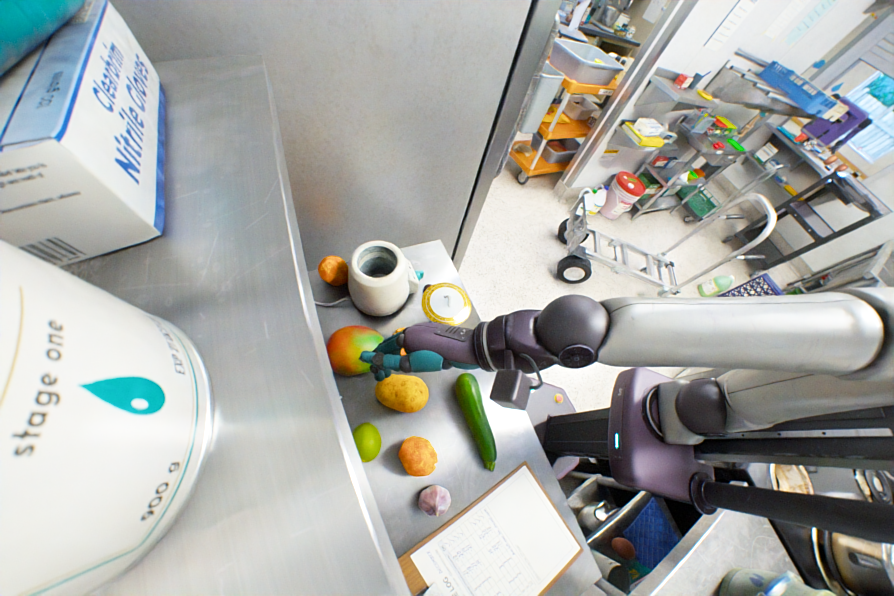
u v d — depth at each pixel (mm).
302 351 121
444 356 290
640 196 2140
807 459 353
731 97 1494
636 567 699
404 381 472
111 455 58
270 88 226
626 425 527
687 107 1610
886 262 1675
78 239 104
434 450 453
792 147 2490
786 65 1641
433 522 443
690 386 454
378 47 310
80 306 60
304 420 109
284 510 94
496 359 269
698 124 1705
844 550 512
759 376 312
